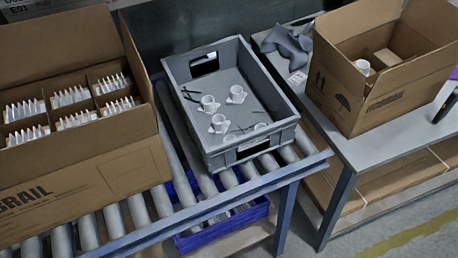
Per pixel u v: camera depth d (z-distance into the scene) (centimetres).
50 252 159.5
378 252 186.0
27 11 115.6
